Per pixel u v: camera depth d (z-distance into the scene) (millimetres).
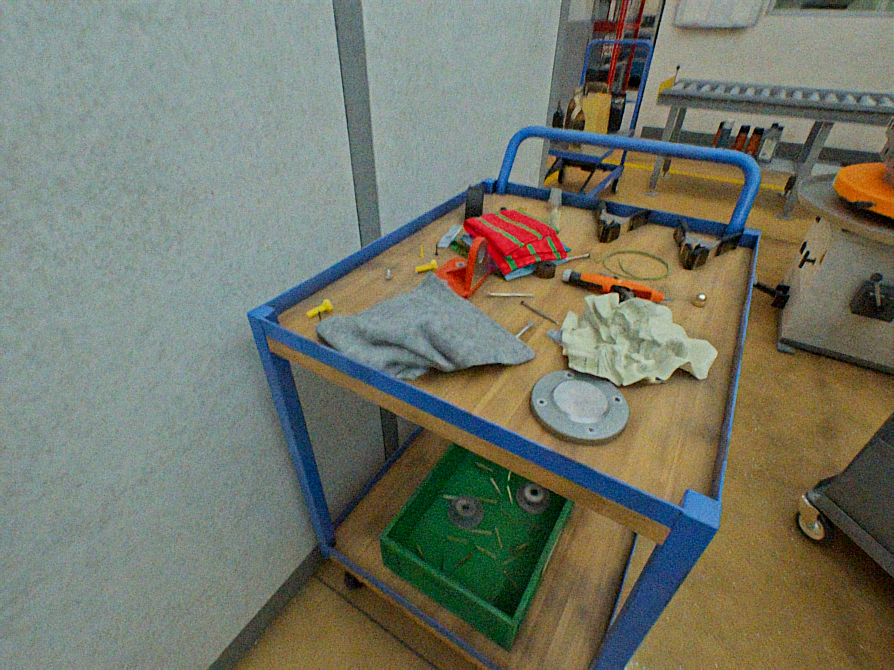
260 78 599
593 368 557
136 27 467
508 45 1121
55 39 418
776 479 1380
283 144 662
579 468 426
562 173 3565
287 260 739
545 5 1219
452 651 1011
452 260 795
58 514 559
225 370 705
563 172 3558
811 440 1504
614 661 565
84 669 662
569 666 821
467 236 827
